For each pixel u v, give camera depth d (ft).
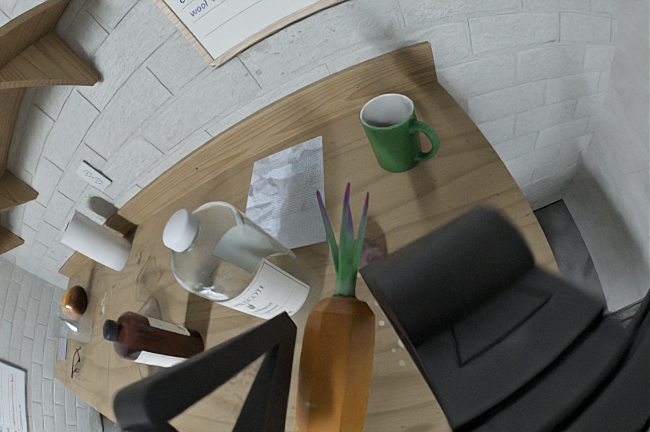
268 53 1.269
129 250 2.255
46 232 2.355
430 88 1.394
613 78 0.879
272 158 1.744
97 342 1.926
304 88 1.464
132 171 1.874
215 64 1.232
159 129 1.591
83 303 2.319
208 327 1.323
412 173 1.184
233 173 1.897
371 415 0.782
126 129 1.513
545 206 3.016
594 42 0.734
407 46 1.240
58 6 0.476
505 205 0.892
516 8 0.850
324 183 1.414
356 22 1.130
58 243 2.627
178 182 1.997
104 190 1.987
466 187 1.017
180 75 1.281
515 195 0.883
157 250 1.964
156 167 1.895
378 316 0.961
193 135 1.715
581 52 0.893
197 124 1.627
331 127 1.621
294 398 0.940
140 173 1.913
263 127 1.664
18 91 0.725
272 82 1.445
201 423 1.046
